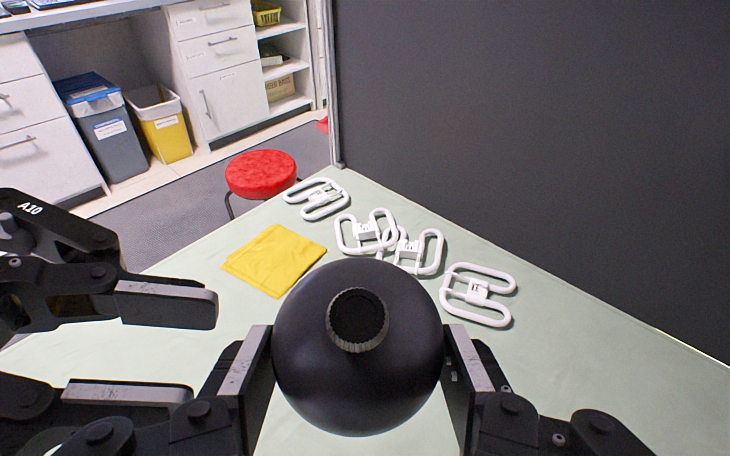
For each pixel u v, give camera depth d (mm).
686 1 491
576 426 90
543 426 96
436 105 811
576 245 763
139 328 721
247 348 118
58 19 1723
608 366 684
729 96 509
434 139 859
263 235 900
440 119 822
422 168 926
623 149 622
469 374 108
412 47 779
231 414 98
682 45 514
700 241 617
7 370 657
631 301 746
